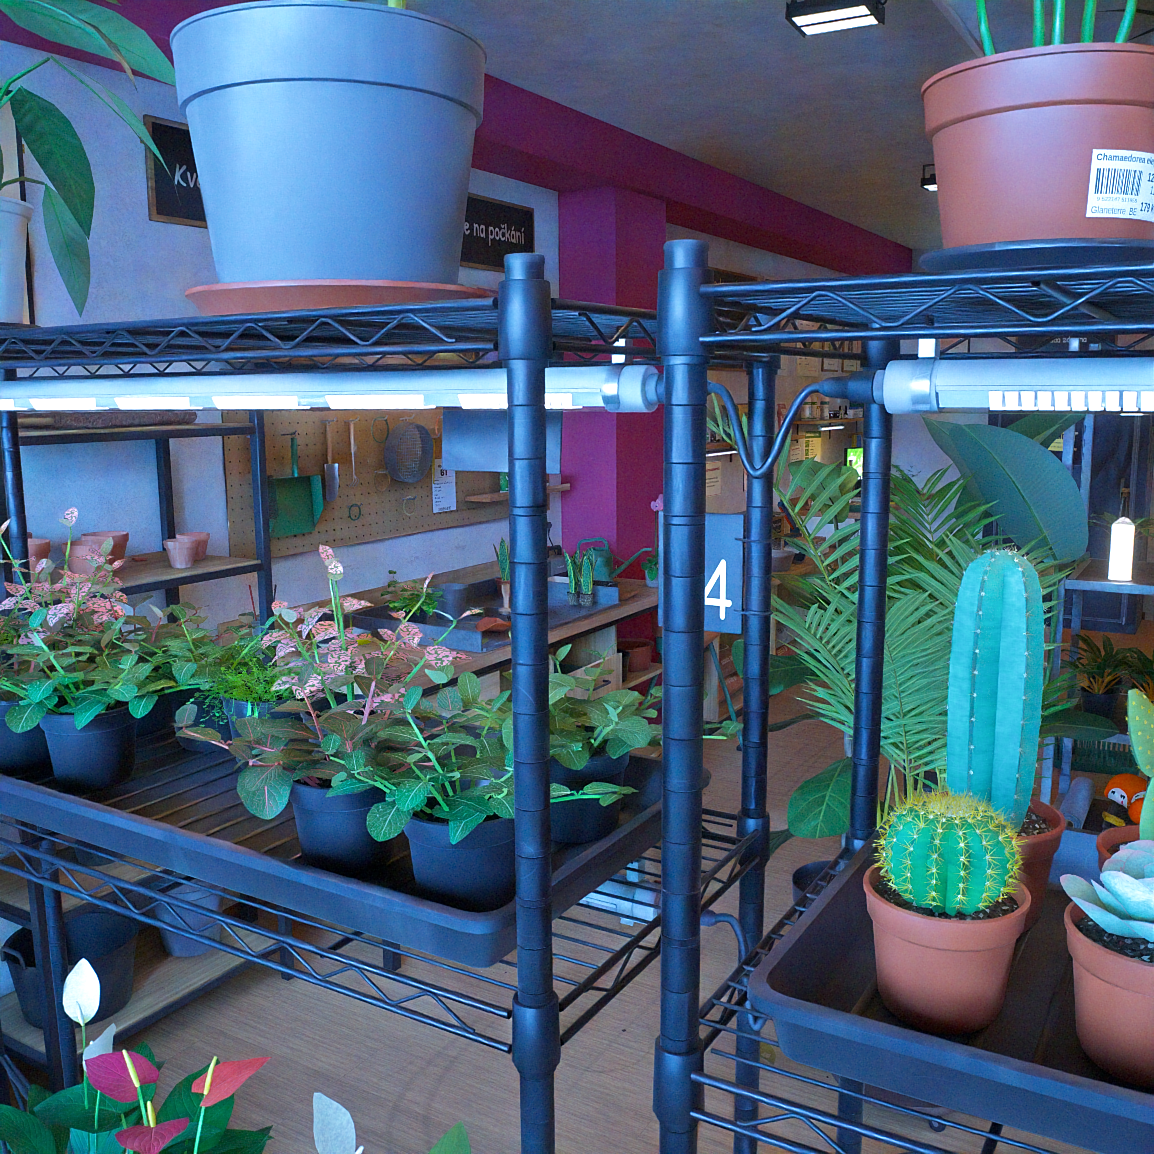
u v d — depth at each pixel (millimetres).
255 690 996
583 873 685
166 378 957
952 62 3839
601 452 5135
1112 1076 520
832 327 8410
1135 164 486
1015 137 491
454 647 3692
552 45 3645
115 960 2852
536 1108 593
